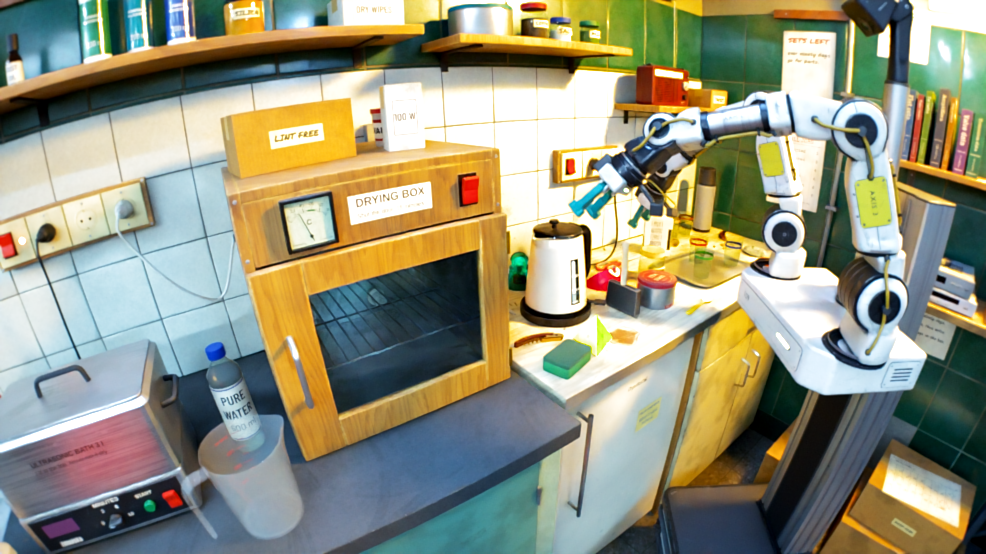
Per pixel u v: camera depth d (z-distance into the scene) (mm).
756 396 1672
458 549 718
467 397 831
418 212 662
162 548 487
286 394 612
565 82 1234
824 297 812
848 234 1294
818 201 1360
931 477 1000
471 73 1059
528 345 992
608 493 1179
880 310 544
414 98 715
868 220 526
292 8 769
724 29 1439
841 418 837
